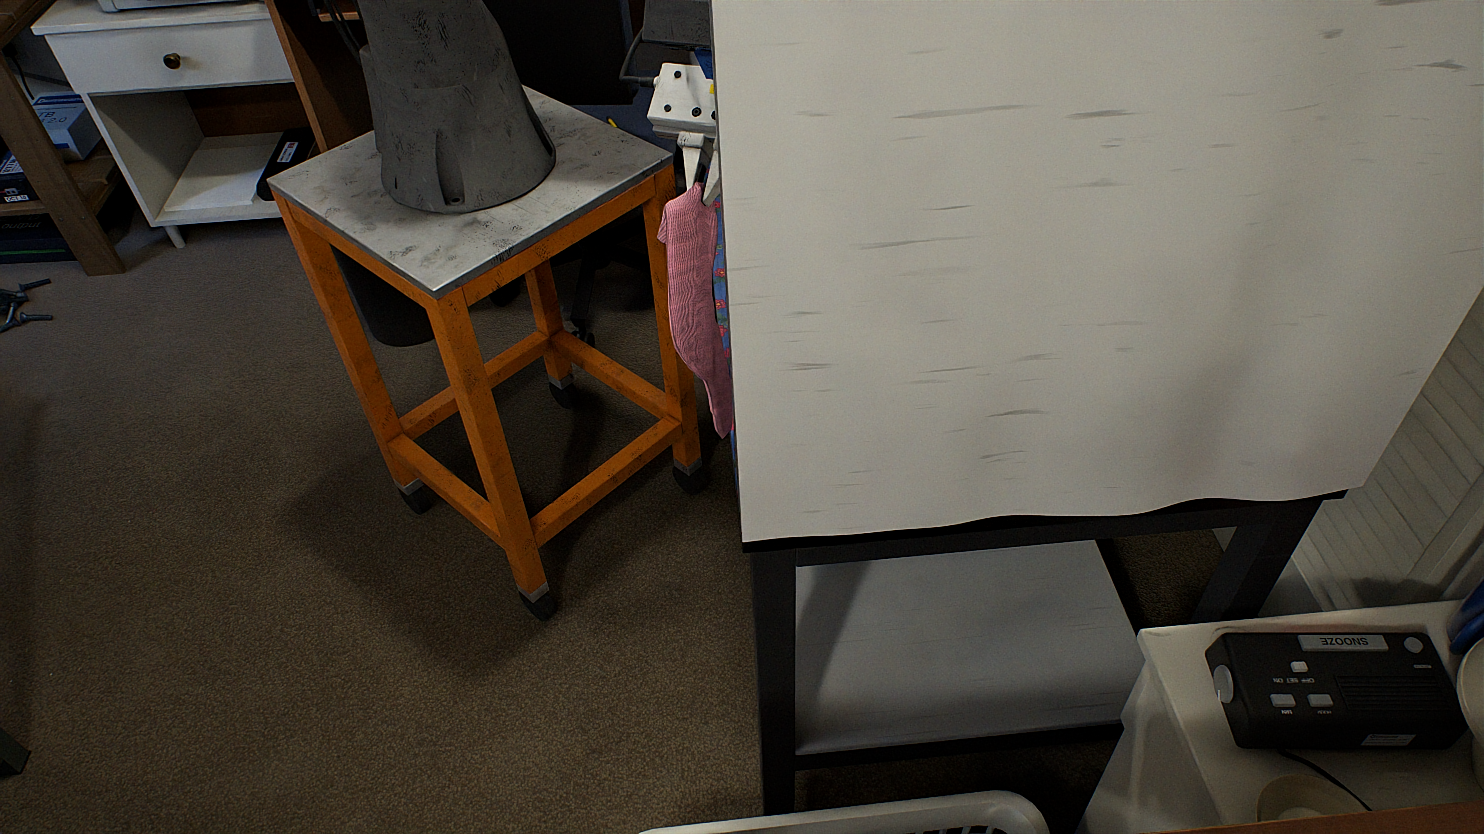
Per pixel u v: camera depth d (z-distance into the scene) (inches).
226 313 92.99
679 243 31.76
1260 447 35.68
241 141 108.30
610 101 69.44
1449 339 32.76
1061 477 35.92
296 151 101.74
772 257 28.09
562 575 70.31
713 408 36.89
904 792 58.36
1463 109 26.42
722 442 78.96
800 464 34.31
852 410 32.54
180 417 83.19
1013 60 24.59
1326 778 34.79
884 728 51.35
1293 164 27.33
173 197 99.75
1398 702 34.32
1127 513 37.27
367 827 58.00
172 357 88.74
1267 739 34.75
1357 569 55.52
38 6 88.37
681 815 57.86
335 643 66.98
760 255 28.00
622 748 60.92
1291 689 34.86
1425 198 28.33
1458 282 30.93
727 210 26.86
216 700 64.24
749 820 47.61
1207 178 27.27
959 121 25.61
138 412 83.81
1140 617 66.22
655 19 28.77
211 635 67.78
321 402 83.89
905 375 31.70
